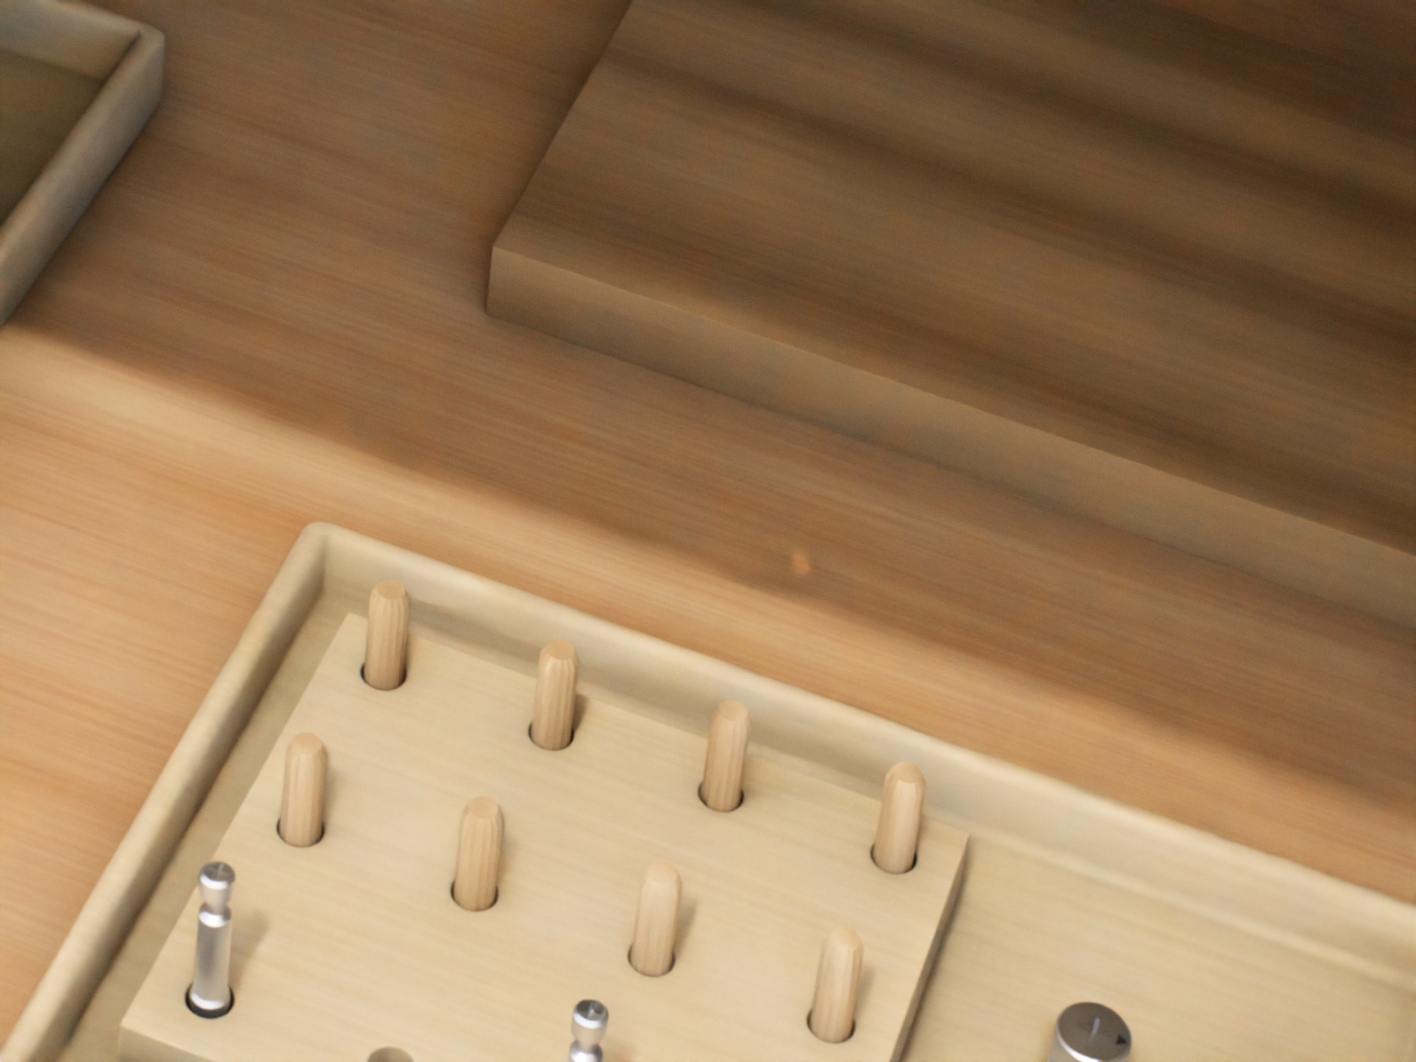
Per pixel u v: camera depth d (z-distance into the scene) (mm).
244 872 793
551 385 943
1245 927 836
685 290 947
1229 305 970
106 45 993
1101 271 973
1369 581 918
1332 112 1035
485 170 1000
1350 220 1001
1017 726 880
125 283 950
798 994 789
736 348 941
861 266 962
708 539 911
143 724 845
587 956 789
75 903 807
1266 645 910
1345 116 1034
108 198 972
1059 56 1037
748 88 1009
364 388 933
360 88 1018
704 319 941
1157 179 1003
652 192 972
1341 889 828
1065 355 947
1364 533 915
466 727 830
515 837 810
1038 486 933
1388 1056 816
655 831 816
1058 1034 790
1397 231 1001
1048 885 838
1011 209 986
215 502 898
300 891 791
